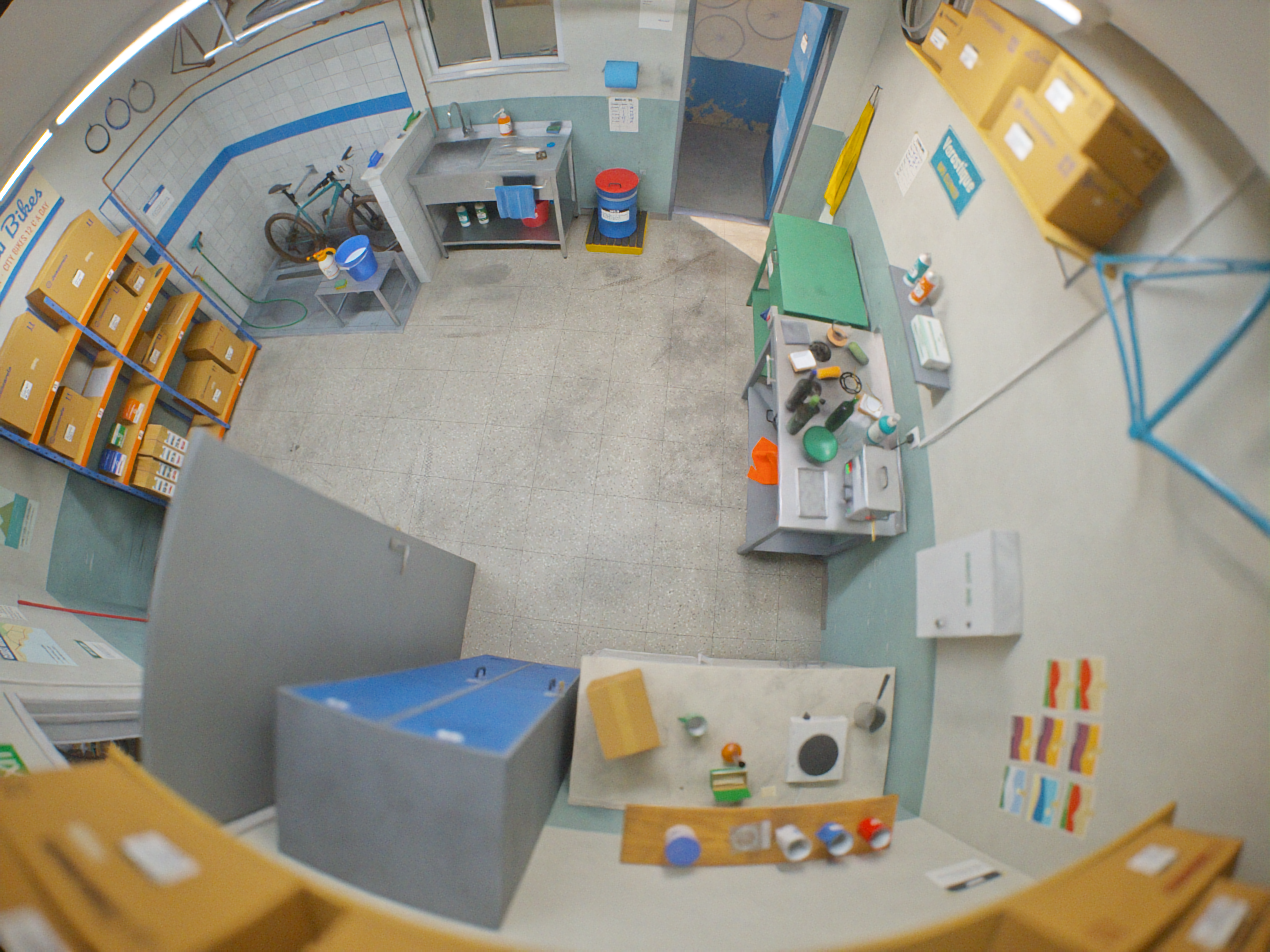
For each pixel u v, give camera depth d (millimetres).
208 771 621
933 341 1510
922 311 1636
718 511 2794
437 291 3259
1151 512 615
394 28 1745
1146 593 600
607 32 1952
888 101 1770
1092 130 457
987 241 1226
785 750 1576
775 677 1667
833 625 2427
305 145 2514
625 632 2560
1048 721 819
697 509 2793
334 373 3021
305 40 1620
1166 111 338
